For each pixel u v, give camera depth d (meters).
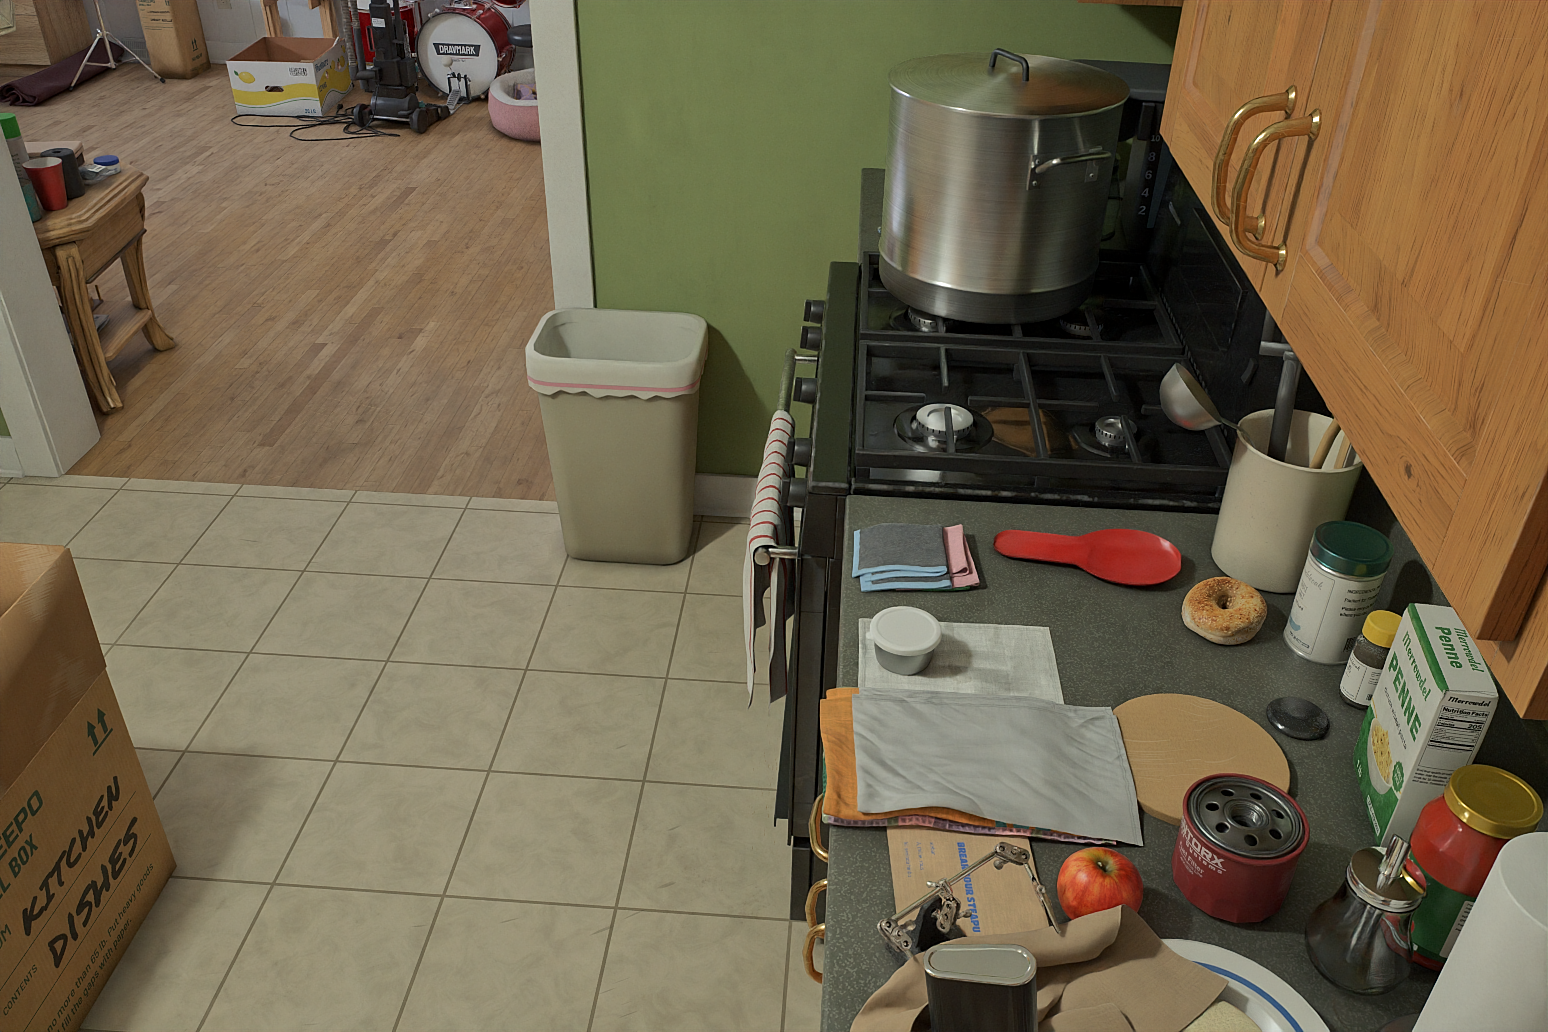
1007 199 1.830
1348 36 0.813
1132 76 2.146
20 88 6.086
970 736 1.212
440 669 2.702
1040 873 1.101
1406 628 1.121
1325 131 0.844
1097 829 1.128
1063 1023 0.940
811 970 1.393
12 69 6.562
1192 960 1.009
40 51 6.468
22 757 1.788
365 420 3.601
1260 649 1.366
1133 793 1.167
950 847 1.118
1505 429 0.594
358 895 2.196
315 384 3.779
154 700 2.602
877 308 2.122
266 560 3.022
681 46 2.616
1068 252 1.905
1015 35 2.558
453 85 6.334
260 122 5.984
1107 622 1.401
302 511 3.202
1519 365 0.584
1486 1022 0.827
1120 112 1.862
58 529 3.114
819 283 2.884
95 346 3.531
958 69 1.923
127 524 3.138
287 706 2.595
